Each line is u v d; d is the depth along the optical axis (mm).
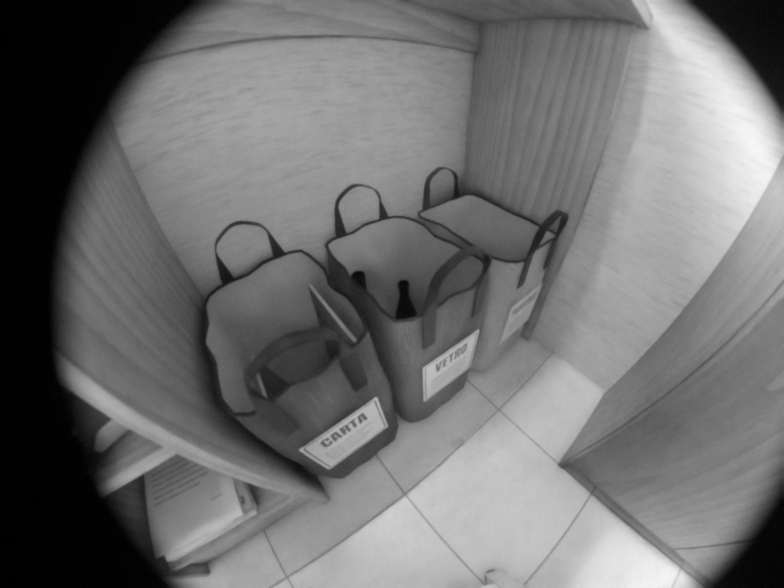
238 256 409
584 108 371
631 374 499
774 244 157
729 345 175
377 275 612
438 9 336
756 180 232
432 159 590
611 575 333
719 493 207
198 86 223
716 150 262
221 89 247
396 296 704
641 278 464
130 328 142
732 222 288
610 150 400
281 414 241
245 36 209
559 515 437
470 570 367
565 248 547
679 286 405
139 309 166
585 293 589
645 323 493
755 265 186
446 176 652
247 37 211
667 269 413
